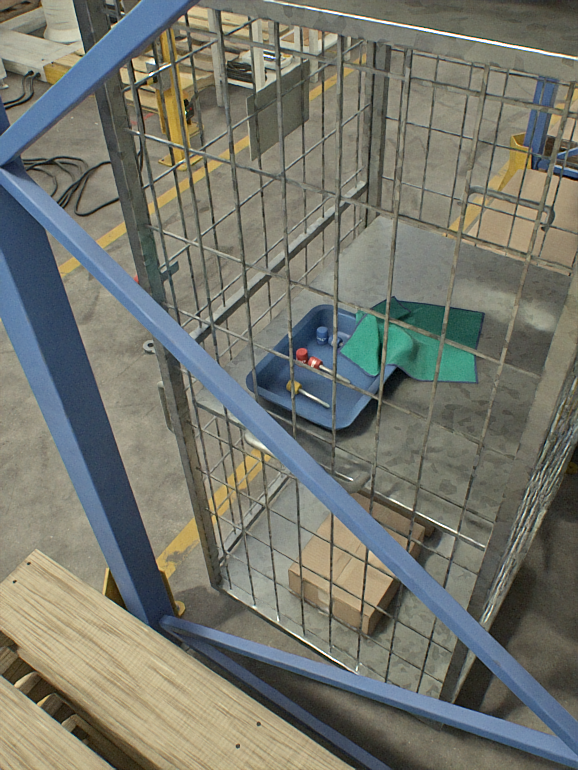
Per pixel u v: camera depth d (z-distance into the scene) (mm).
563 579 1991
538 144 3116
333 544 1338
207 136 3947
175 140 3643
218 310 1395
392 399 1315
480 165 3613
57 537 2149
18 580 1219
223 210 3405
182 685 1083
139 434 2427
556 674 1807
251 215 3365
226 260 3118
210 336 2768
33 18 5163
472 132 3864
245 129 3989
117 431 2440
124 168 970
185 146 886
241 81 4017
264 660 1429
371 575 1691
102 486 1300
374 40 644
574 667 1818
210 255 3149
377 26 634
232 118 4092
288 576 1733
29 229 932
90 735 1518
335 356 977
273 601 1784
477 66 1403
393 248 797
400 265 1603
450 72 4429
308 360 1391
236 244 3201
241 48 4512
